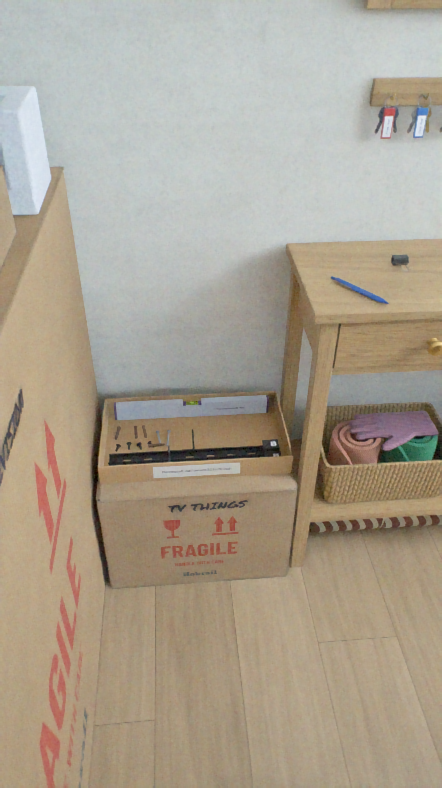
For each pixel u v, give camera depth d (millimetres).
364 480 1459
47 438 943
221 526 1424
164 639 1426
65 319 1148
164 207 1299
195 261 1382
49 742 878
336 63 1160
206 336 1509
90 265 1365
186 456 1443
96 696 1315
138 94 1161
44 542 893
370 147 1262
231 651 1405
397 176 1305
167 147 1225
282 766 1216
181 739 1253
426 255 1311
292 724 1279
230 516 1406
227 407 1553
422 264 1276
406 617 1480
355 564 1601
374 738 1260
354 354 1183
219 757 1227
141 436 1498
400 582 1559
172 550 1462
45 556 896
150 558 1472
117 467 1345
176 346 1519
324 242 1362
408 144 1266
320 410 1262
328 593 1530
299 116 1212
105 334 1479
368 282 1208
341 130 1236
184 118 1194
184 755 1230
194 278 1408
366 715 1296
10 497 727
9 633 700
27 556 794
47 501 924
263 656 1396
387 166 1289
